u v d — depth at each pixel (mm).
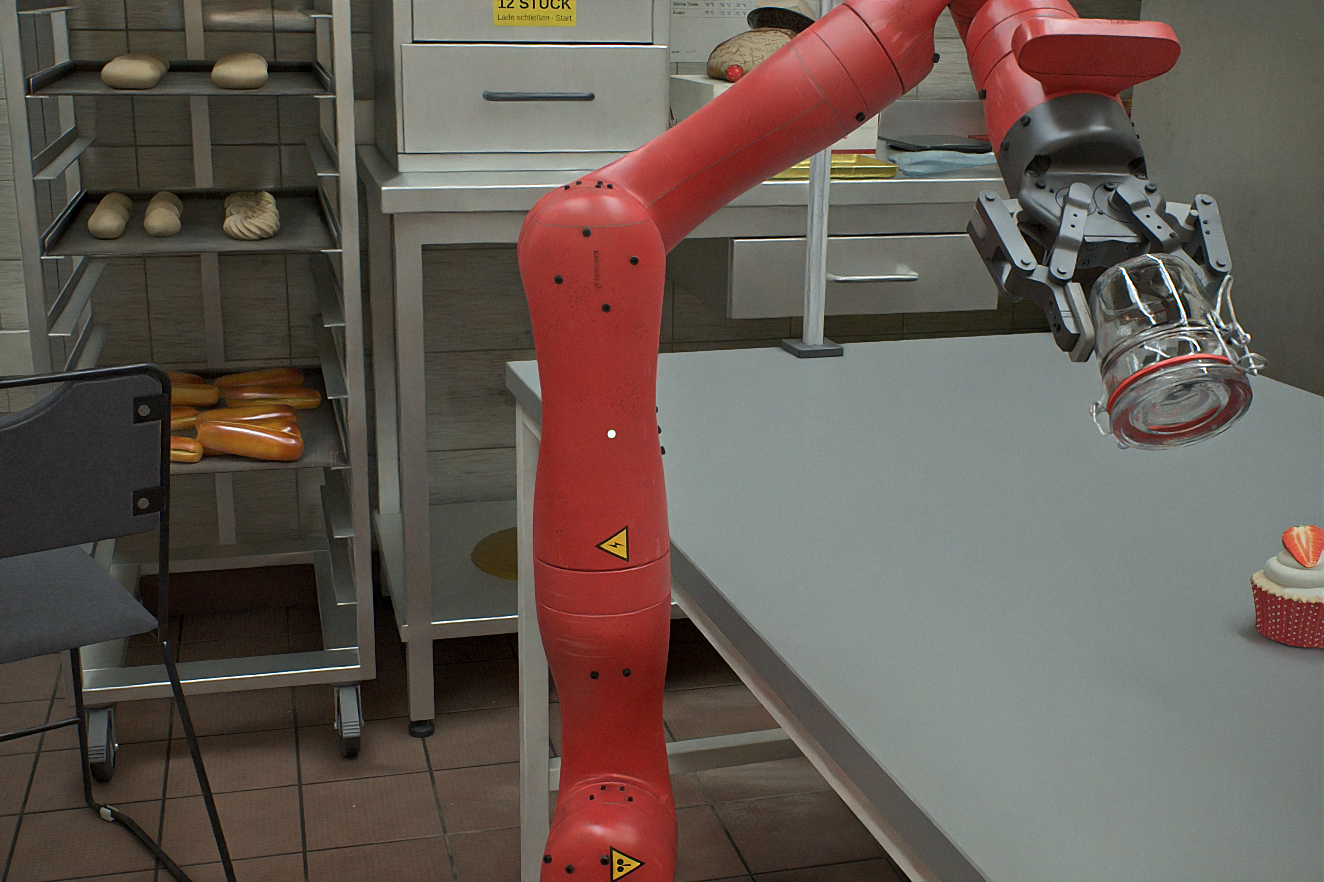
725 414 1663
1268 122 2136
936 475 1463
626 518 998
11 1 2075
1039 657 1061
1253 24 2156
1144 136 2435
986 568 1226
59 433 1692
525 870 2037
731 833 2278
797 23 2749
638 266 953
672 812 1116
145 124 2787
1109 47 833
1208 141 2272
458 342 3037
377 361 2933
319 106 2785
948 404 1719
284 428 2423
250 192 2609
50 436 1688
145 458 1766
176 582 3019
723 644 1200
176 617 3023
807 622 1114
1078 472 1479
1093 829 842
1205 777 901
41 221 2780
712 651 2908
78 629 1851
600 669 1036
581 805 1081
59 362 2853
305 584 3085
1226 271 817
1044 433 1610
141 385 1722
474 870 2171
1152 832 840
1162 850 822
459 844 2236
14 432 1662
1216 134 2253
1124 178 855
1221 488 1438
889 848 930
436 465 3093
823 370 1866
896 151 2919
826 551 1257
